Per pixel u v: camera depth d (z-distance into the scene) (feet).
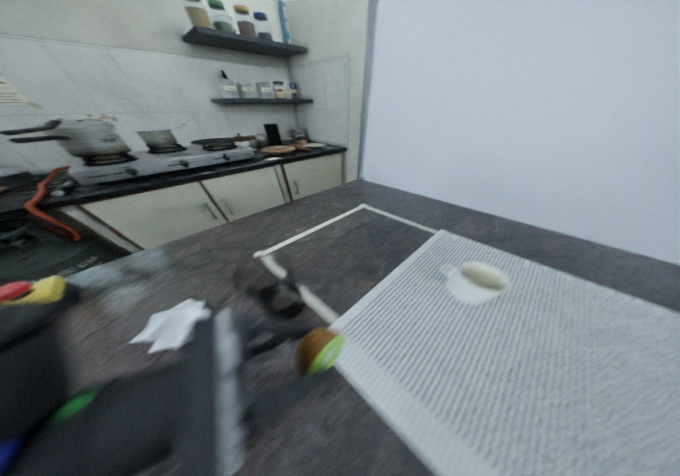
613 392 0.795
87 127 2.255
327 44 3.555
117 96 3.097
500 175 1.830
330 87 4.028
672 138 1.146
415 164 2.342
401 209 2.206
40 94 2.657
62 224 2.228
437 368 0.872
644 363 0.882
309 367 0.532
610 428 0.707
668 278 1.310
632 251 1.542
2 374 0.228
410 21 1.606
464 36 1.455
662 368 0.865
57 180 2.772
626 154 1.287
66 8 2.454
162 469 0.636
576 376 0.842
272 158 3.828
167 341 0.973
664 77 1.056
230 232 1.830
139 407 0.311
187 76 3.482
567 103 1.323
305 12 3.479
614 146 1.300
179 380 0.354
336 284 1.288
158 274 1.377
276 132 4.461
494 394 0.792
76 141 2.284
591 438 0.686
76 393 0.322
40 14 2.372
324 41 3.560
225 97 3.615
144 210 2.761
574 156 1.447
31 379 0.250
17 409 0.238
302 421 0.730
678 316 1.075
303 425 0.721
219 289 1.260
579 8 1.099
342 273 1.372
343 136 4.586
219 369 0.374
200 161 3.105
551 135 1.461
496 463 0.640
